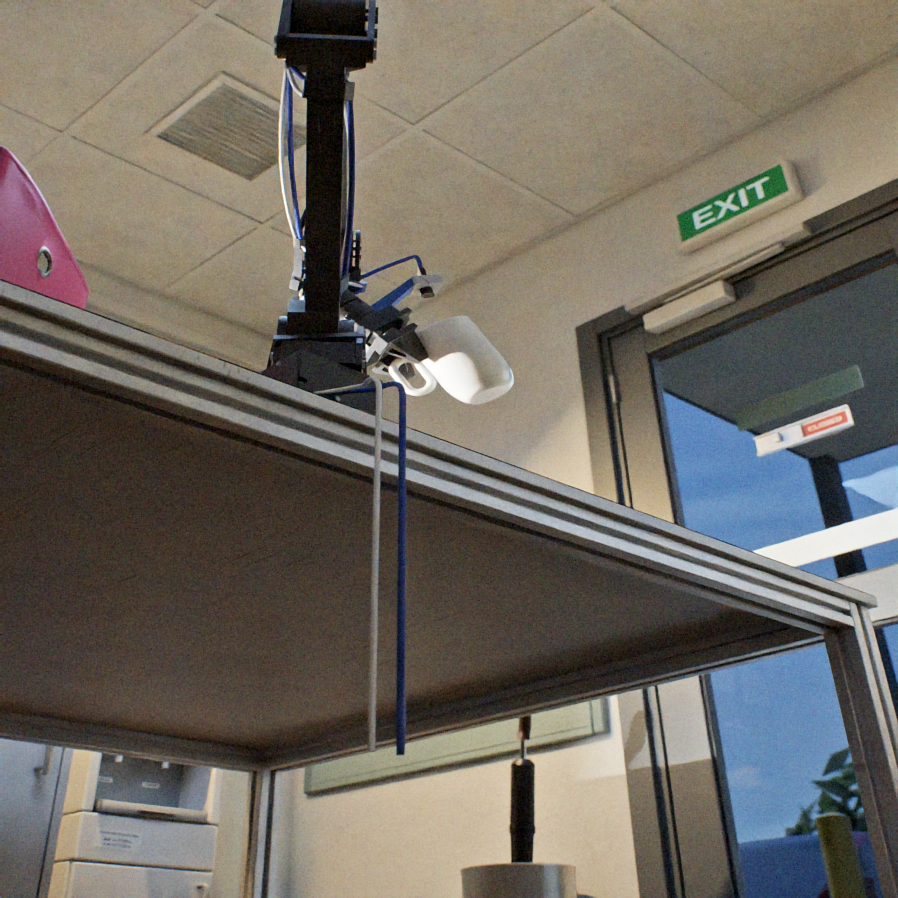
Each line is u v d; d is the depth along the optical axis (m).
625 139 3.103
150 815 2.422
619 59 2.844
